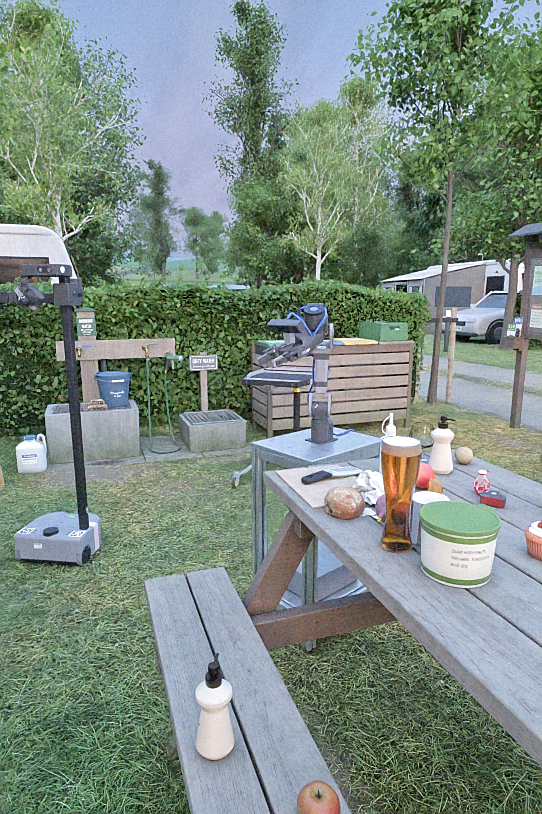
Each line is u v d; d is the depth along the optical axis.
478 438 4.770
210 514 3.108
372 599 1.523
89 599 2.214
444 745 1.497
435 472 1.578
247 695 1.101
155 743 1.502
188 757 0.953
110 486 3.577
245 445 4.490
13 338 4.445
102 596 2.255
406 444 1.060
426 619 0.865
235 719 1.039
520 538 1.153
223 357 5.104
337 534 1.177
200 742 0.945
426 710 1.626
